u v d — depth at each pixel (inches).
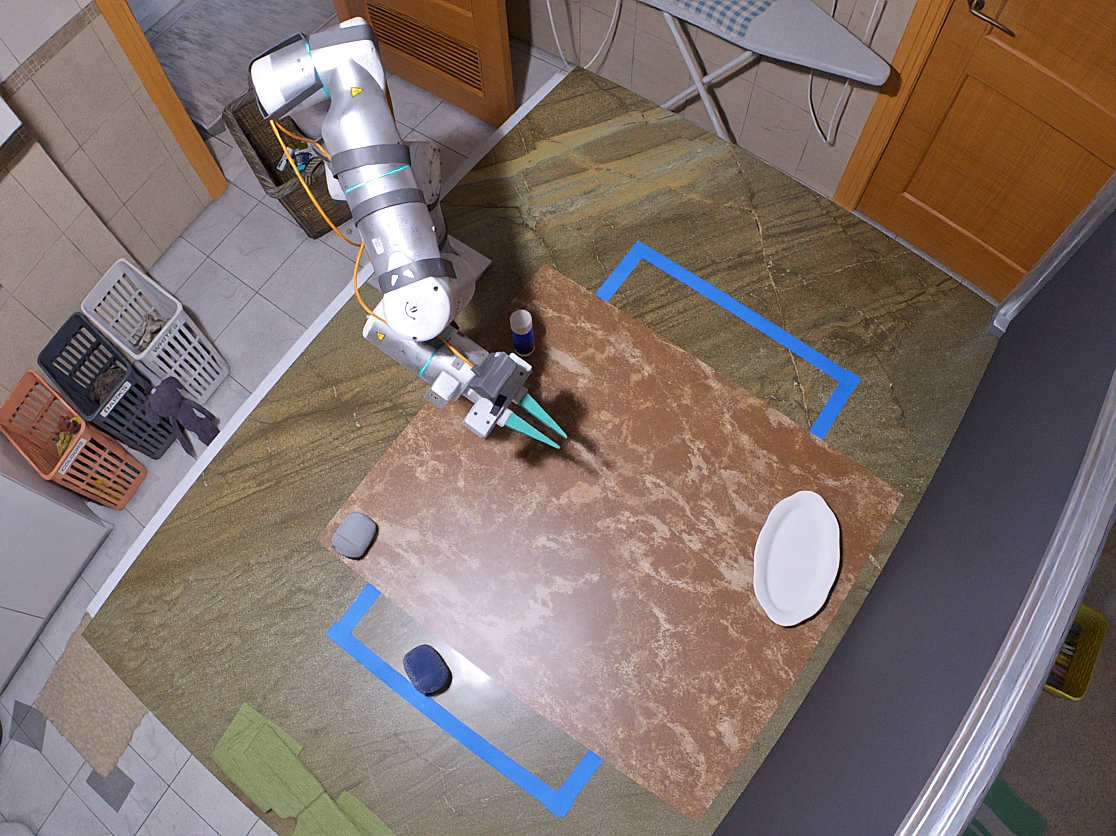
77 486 89.13
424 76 115.82
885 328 67.52
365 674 58.21
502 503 62.72
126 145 91.53
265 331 105.03
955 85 80.14
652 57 109.08
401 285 41.91
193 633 59.31
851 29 83.19
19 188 70.11
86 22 73.75
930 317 67.87
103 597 60.42
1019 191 86.44
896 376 65.89
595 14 107.97
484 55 101.44
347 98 39.62
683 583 60.21
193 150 102.85
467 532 61.95
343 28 38.72
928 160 93.04
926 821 23.36
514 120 76.51
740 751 55.62
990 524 41.32
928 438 63.85
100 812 82.18
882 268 69.69
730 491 62.66
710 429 64.50
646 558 60.96
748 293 68.89
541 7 113.29
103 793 83.10
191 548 61.80
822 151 104.02
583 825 54.05
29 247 75.95
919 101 85.81
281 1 130.09
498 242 71.20
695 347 67.13
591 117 76.29
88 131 84.23
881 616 51.70
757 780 52.96
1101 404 34.12
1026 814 49.50
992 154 84.92
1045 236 88.99
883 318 67.87
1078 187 79.24
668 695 57.28
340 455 64.42
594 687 57.62
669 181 73.28
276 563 61.32
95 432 84.48
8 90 69.93
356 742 56.38
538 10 114.31
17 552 76.82
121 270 90.36
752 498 62.41
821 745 45.12
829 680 53.62
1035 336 54.39
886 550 60.65
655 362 66.67
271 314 105.94
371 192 40.74
